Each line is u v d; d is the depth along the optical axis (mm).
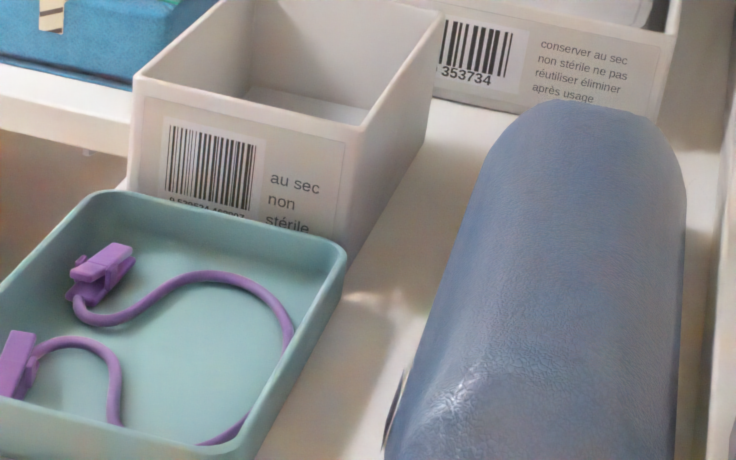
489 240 500
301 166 537
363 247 579
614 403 416
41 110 822
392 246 583
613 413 414
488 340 432
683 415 507
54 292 513
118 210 547
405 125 608
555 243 486
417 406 428
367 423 478
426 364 444
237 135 538
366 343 519
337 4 650
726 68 805
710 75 793
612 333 442
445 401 419
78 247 533
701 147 708
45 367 476
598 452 410
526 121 587
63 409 458
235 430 453
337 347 515
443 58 706
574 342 430
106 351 479
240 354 497
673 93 763
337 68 663
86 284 515
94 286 514
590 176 532
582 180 529
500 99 708
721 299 519
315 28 658
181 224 544
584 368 421
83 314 497
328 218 543
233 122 536
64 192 1176
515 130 586
